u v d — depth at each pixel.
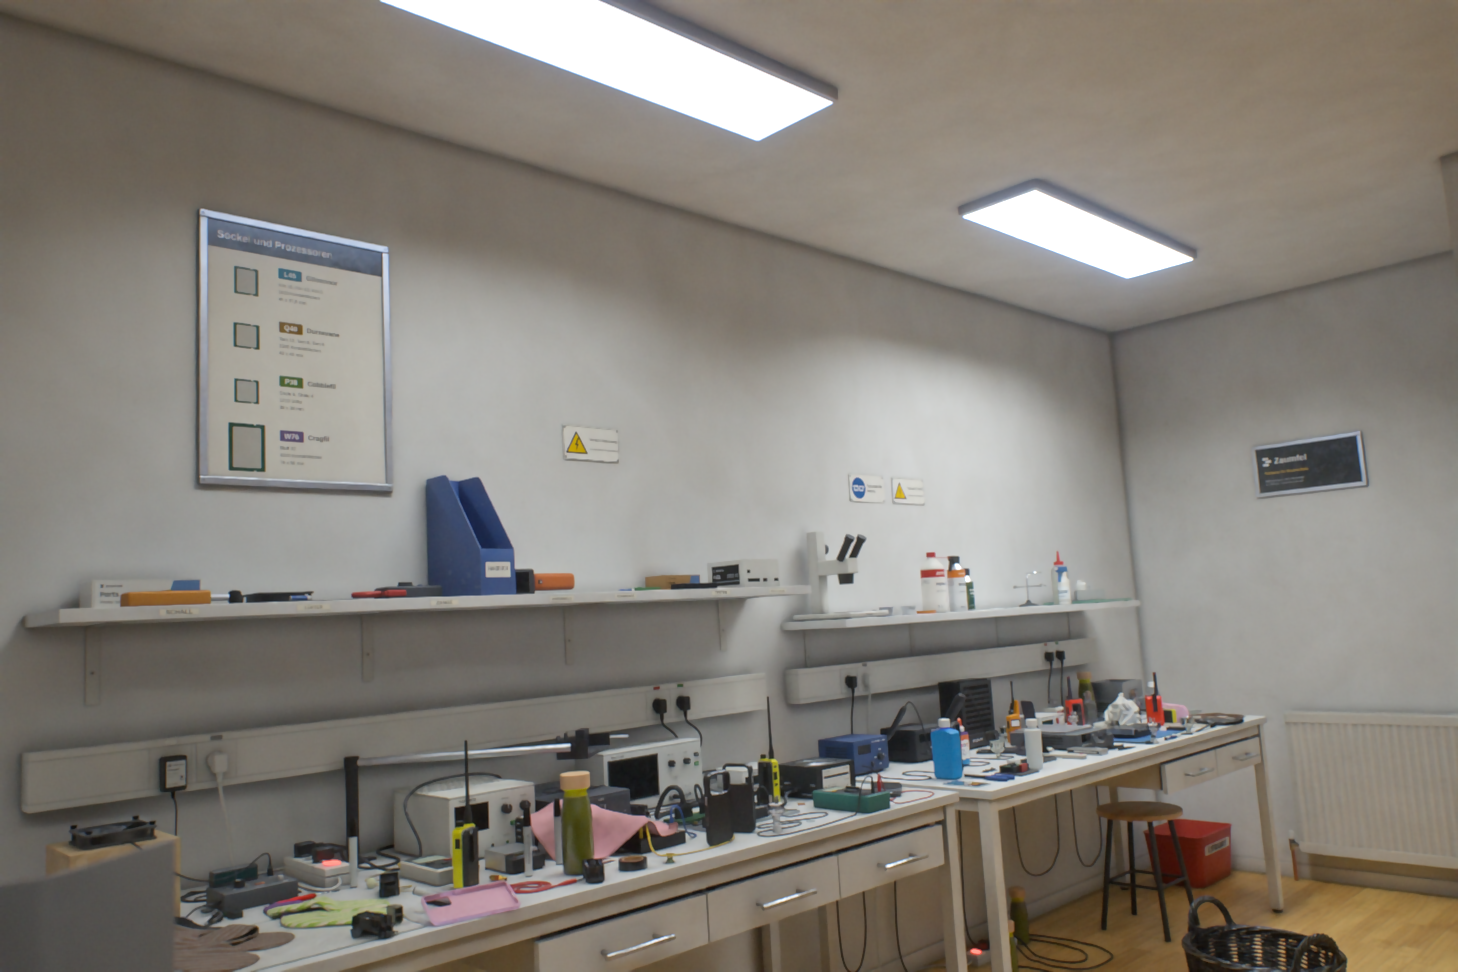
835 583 3.815
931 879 3.978
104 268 2.312
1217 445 5.103
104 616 1.981
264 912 2.025
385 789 2.595
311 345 2.599
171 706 2.295
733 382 3.587
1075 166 3.355
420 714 2.614
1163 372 5.306
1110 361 5.480
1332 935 3.960
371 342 2.707
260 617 2.351
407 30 2.389
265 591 2.459
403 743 2.577
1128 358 5.439
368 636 2.610
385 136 2.813
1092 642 4.881
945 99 2.861
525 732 2.809
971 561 4.410
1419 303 4.525
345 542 2.603
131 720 2.240
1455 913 4.136
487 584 2.560
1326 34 2.637
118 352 2.310
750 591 3.128
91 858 1.911
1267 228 4.039
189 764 2.249
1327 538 4.744
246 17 2.304
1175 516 5.235
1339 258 4.464
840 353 3.994
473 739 2.704
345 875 2.214
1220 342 5.112
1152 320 5.301
